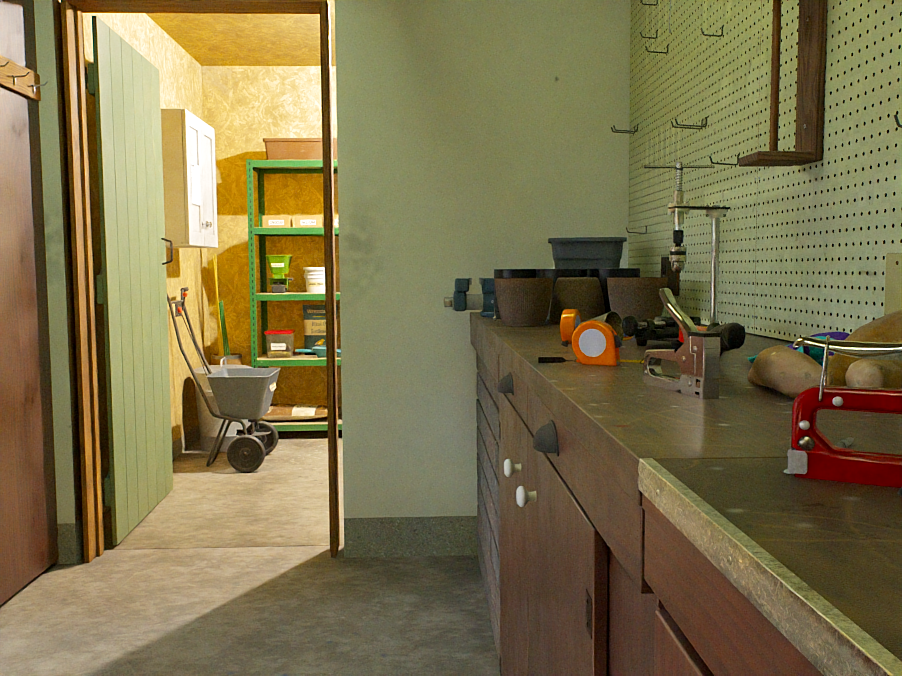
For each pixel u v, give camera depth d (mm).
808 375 993
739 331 1330
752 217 1994
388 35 3105
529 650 1509
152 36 4663
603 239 2735
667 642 652
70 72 3087
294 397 5891
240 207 5780
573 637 1062
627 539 766
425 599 2830
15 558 2865
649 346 1737
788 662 431
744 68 2036
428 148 3141
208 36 4989
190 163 4472
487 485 2748
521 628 1629
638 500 719
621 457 777
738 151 2078
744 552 481
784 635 428
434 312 3188
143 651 2464
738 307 2087
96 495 3267
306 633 2574
